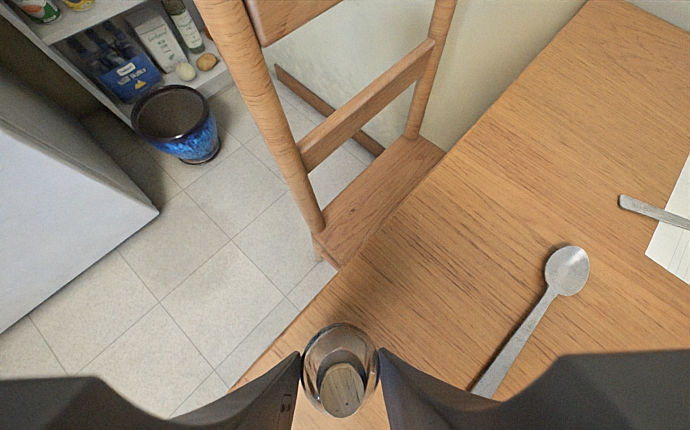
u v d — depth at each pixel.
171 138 0.828
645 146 0.263
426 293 0.197
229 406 0.061
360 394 0.086
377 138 1.021
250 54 0.180
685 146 0.266
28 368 0.769
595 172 0.247
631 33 0.330
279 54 1.091
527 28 0.456
